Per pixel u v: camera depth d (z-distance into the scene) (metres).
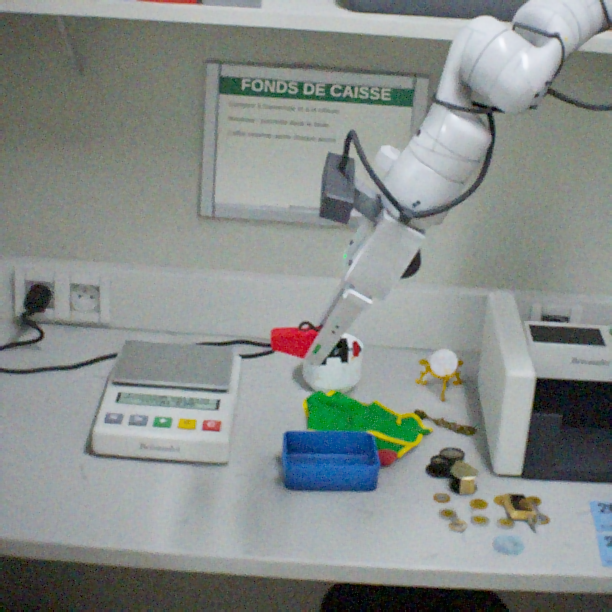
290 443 1.823
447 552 1.645
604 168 2.097
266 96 2.049
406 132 2.069
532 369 1.771
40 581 2.333
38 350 2.060
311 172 2.090
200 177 2.099
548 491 1.793
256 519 1.683
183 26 2.019
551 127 2.074
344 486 1.753
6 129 2.071
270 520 1.683
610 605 2.355
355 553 1.630
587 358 1.846
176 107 2.061
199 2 1.790
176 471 1.773
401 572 1.614
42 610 2.376
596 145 2.084
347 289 1.437
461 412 1.982
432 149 1.383
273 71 2.030
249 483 1.760
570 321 2.141
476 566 1.621
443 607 2.049
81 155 2.086
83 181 2.100
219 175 2.091
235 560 1.608
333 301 1.492
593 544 1.680
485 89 1.362
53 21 2.015
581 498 1.781
